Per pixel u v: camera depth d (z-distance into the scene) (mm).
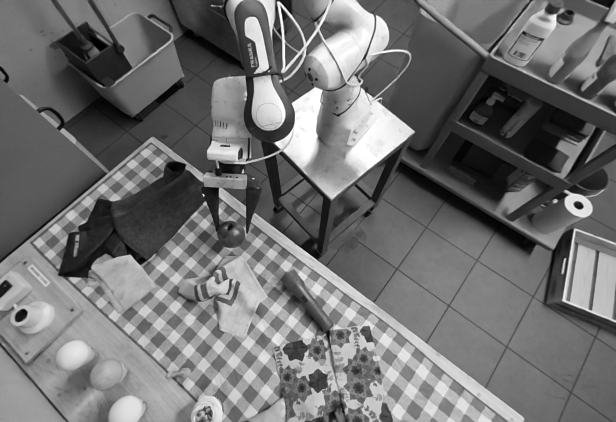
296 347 799
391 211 1913
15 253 898
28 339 798
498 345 1635
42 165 861
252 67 635
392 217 1899
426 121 1625
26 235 946
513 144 1470
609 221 1883
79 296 853
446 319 1682
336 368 774
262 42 631
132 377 780
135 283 861
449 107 1490
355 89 974
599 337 1649
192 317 830
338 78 858
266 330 815
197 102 2230
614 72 1046
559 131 1460
